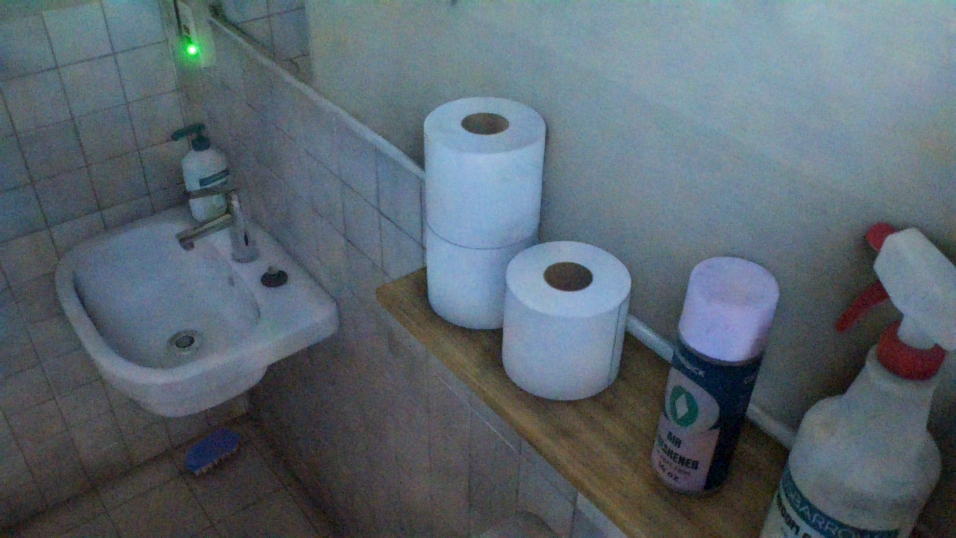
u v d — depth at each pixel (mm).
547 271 776
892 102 558
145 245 1694
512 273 769
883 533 531
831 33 575
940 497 640
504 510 1263
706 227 735
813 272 660
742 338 594
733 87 658
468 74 940
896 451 511
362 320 1444
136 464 2247
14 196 1704
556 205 898
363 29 1092
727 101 667
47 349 1918
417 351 1306
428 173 790
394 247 1237
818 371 692
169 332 1631
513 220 789
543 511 1163
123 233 1659
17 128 1643
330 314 1468
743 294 590
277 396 2090
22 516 2098
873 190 593
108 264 1658
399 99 1083
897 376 492
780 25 604
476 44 907
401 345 1348
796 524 566
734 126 671
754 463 724
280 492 2187
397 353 1373
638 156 771
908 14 528
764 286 598
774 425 743
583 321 725
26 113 1640
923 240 475
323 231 1438
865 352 648
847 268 634
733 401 633
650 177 768
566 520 1119
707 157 705
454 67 957
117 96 1736
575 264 782
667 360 831
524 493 1189
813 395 706
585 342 740
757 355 611
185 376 1340
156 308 1684
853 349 656
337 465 1886
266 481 2215
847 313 525
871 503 516
